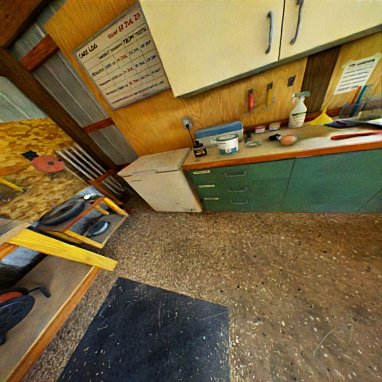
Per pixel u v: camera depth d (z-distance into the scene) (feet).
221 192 3.418
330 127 2.579
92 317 2.882
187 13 1.827
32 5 2.915
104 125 5.078
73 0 2.547
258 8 1.682
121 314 2.783
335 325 1.975
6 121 3.960
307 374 1.710
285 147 2.343
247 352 1.974
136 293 3.054
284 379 1.722
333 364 1.722
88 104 4.675
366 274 2.347
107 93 3.727
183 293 2.821
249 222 3.904
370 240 2.757
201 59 2.154
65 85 4.329
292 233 3.301
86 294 3.342
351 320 1.975
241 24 1.805
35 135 4.376
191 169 3.122
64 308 2.654
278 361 1.844
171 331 2.370
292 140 2.221
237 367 1.890
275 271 2.731
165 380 1.948
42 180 4.405
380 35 2.156
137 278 3.356
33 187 4.191
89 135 5.790
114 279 3.491
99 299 3.160
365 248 2.665
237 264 3.027
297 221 3.538
